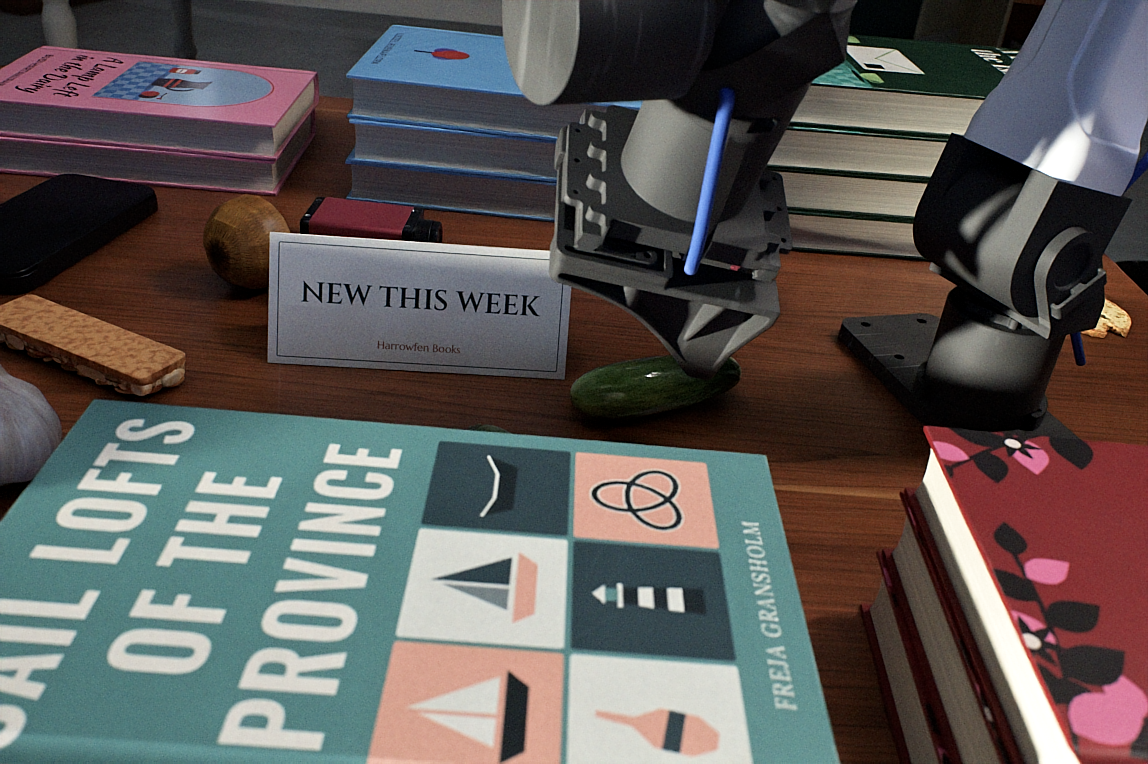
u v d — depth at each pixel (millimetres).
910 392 592
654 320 483
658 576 328
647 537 343
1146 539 352
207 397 539
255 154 754
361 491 349
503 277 573
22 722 259
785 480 526
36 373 543
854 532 495
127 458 352
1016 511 358
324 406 542
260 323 609
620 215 428
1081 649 303
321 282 566
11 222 658
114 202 697
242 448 363
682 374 554
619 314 661
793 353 639
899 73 751
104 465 348
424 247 566
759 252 439
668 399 551
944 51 826
